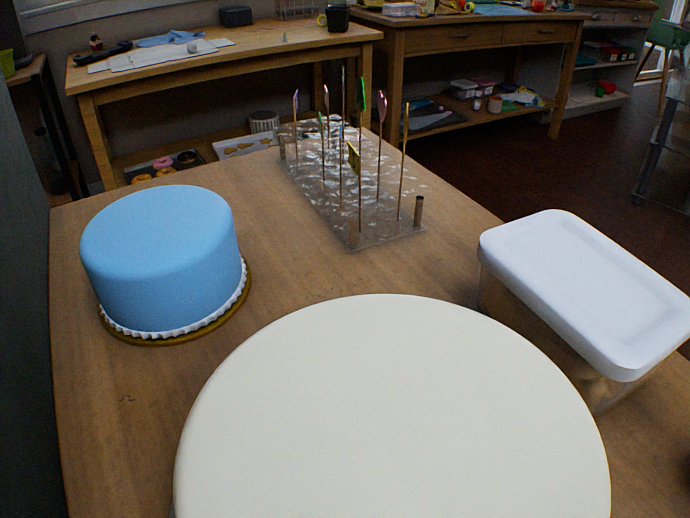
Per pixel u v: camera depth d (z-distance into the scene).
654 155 1.957
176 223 0.349
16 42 1.404
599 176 2.378
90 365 0.326
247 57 1.514
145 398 0.305
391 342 0.235
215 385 0.212
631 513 0.233
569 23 2.259
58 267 0.419
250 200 0.515
